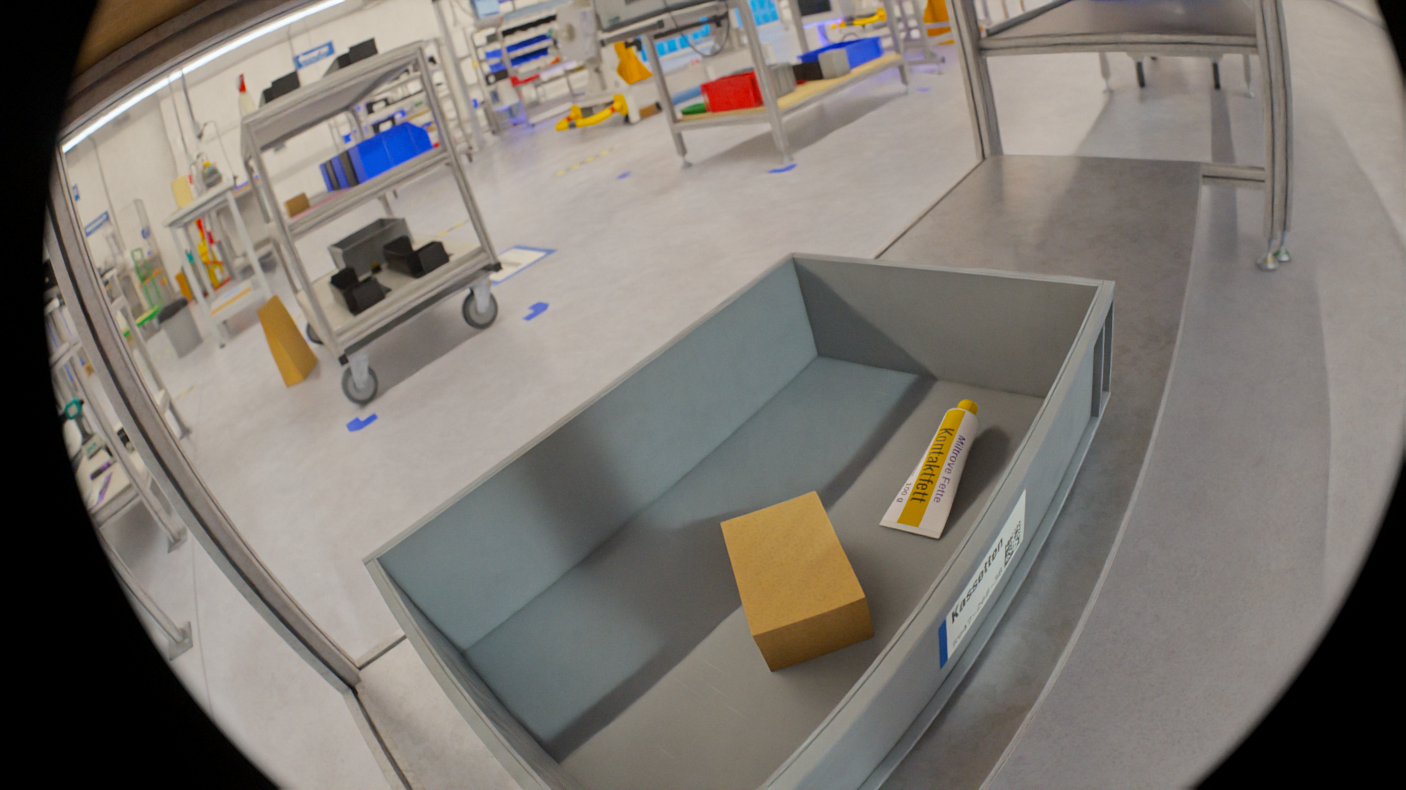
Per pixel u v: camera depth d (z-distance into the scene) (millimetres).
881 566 492
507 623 517
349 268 1959
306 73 9118
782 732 363
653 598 522
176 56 326
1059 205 1045
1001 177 1245
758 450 688
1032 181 1180
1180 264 750
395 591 389
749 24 2470
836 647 421
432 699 431
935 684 344
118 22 241
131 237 6750
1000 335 625
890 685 262
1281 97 859
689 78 5572
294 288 2227
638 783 337
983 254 964
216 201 2814
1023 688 337
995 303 612
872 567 494
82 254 275
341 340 1507
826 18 3962
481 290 1879
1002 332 621
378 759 364
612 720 398
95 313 287
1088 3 1719
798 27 3679
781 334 777
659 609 508
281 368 1921
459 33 11318
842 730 238
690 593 519
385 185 1575
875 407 699
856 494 583
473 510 500
